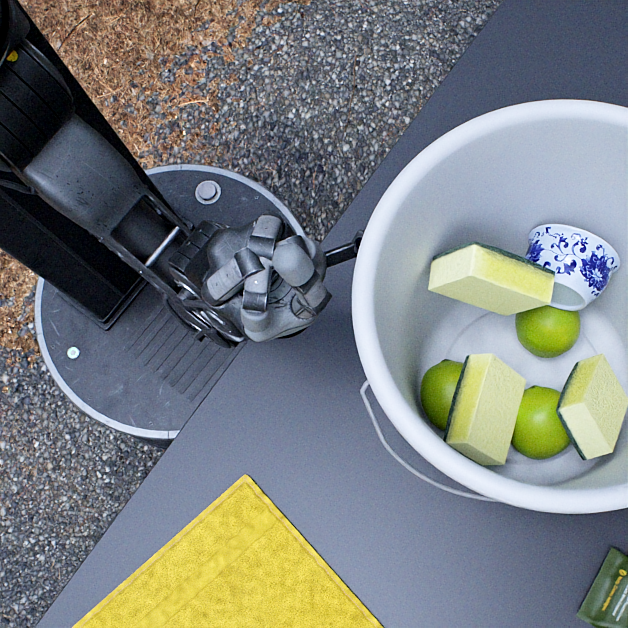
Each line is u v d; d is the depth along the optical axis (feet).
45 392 5.254
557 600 2.445
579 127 1.796
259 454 2.563
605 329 2.580
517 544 2.481
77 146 2.416
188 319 3.054
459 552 2.483
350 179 5.461
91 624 2.468
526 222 2.220
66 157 2.409
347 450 2.556
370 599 2.466
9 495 5.133
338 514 2.518
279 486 2.542
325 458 2.553
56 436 5.195
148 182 3.948
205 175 4.600
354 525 2.510
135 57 5.699
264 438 2.573
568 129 1.805
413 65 5.607
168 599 2.474
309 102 5.582
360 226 2.698
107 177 2.502
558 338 2.370
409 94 5.566
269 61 5.654
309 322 1.928
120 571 2.509
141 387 4.375
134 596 2.480
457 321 2.615
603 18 2.813
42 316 4.474
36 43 2.839
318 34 5.681
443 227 2.045
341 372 2.605
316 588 2.465
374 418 1.768
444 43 5.631
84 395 4.379
